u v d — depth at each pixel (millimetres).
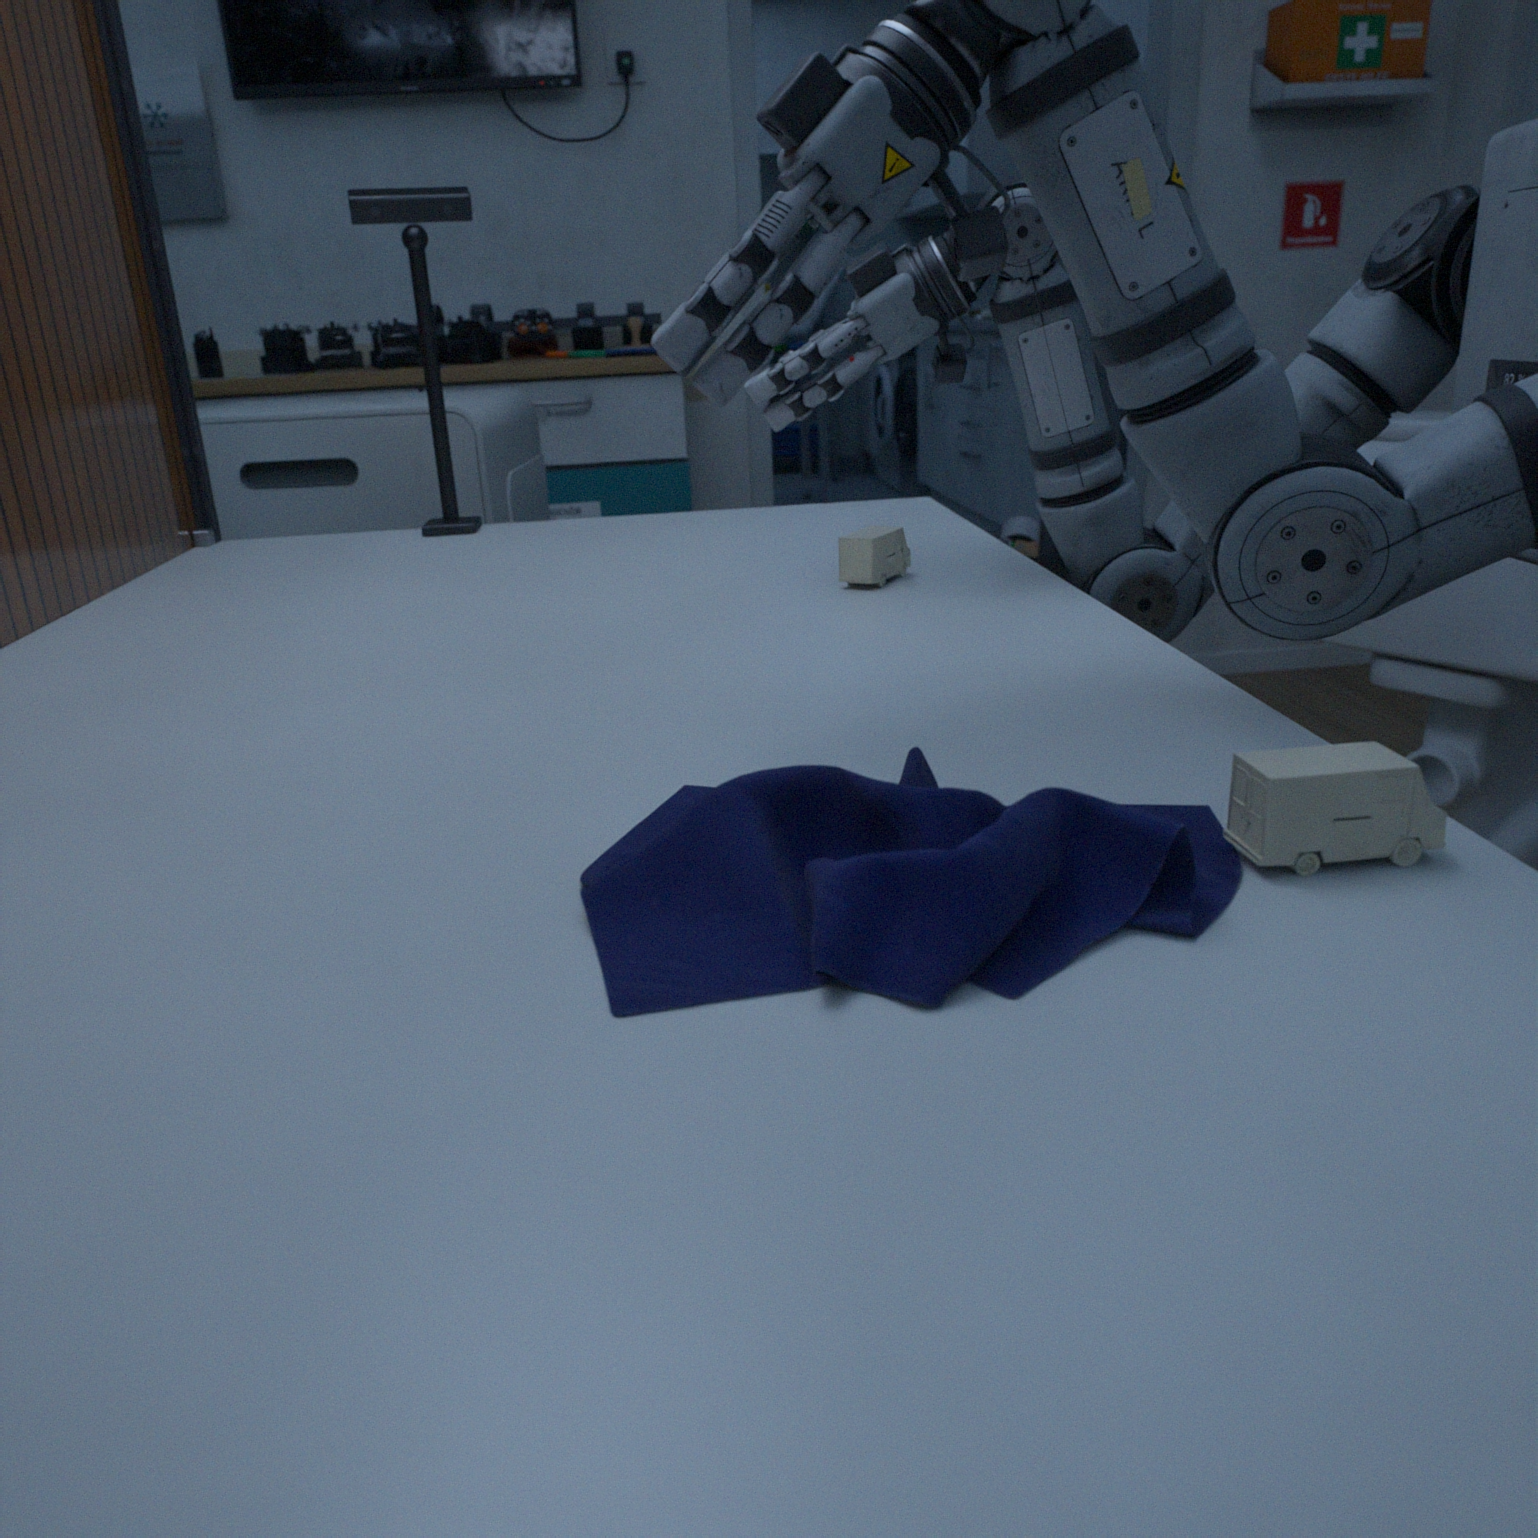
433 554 1308
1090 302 628
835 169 572
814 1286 303
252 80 2641
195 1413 277
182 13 2656
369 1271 316
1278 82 2788
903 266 964
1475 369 868
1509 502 617
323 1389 281
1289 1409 264
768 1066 393
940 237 967
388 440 1726
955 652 843
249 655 933
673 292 2936
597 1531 245
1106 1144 349
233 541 1458
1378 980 423
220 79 2703
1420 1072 373
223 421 1726
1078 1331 286
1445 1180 328
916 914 434
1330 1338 281
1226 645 3368
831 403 7345
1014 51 576
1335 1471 249
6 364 1038
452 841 577
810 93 575
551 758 679
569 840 571
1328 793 488
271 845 583
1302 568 639
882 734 690
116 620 1074
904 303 966
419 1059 406
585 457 2594
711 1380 278
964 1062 390
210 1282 315
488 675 847
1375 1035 392
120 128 1302
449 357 2670
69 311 1160
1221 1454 254
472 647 922
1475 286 873
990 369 4730
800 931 458
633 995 436
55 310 1133
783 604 1006
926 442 5995
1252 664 3386
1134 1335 284
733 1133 362
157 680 877
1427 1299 290
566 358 2694
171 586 1210
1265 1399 266
